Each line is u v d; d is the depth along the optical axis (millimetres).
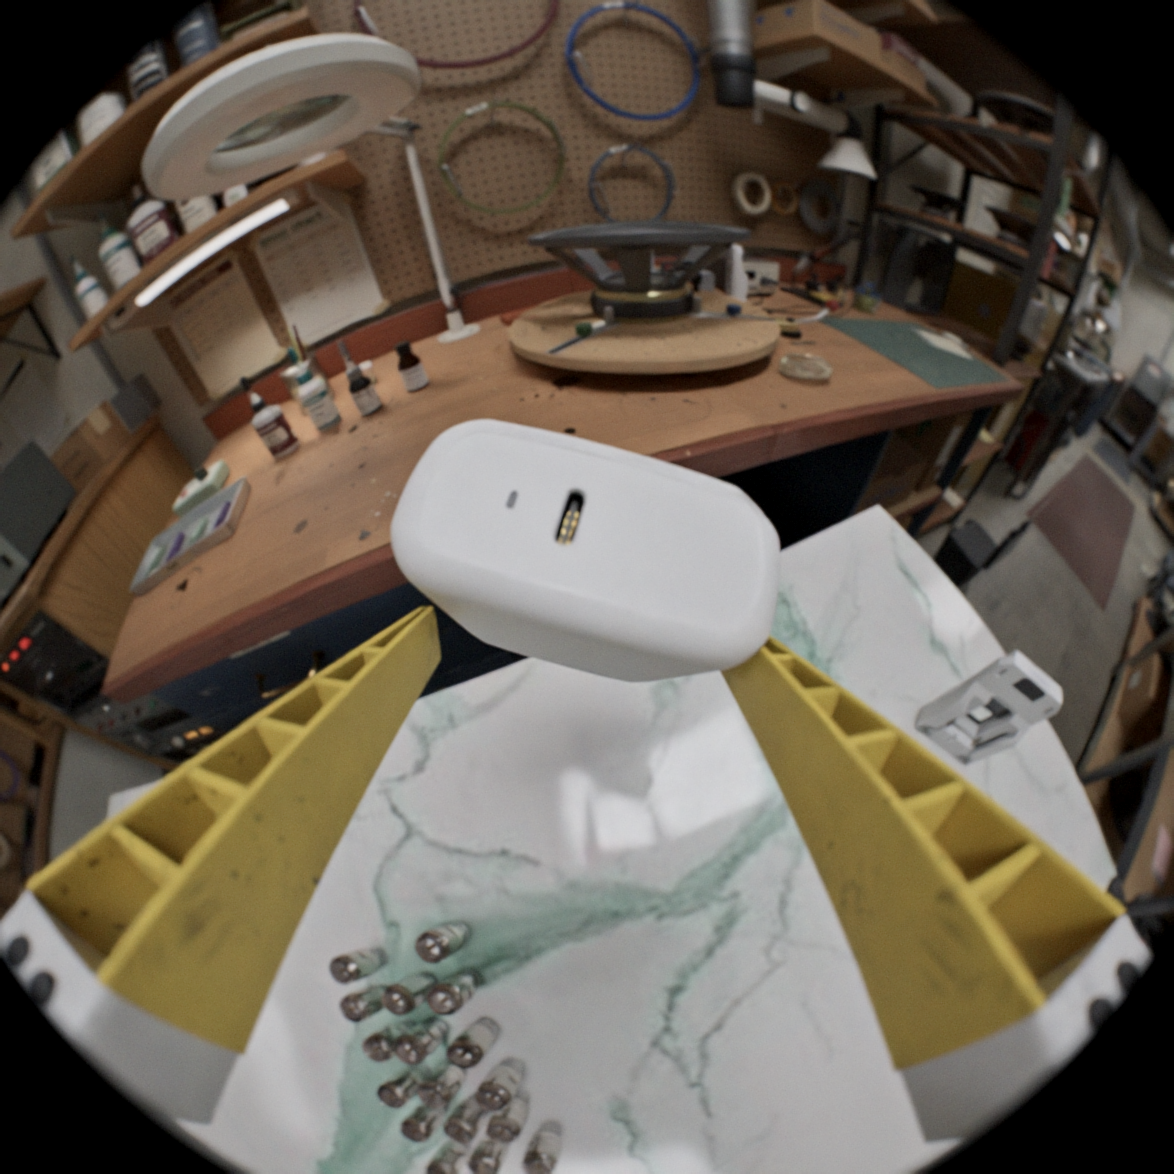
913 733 262
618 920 222
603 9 197
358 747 61
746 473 987
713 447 346
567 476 80
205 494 444
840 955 168
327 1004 166
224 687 391
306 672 433
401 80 106
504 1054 152
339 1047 138
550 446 82
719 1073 124
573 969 200
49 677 263
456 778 304
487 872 254
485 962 206
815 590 370
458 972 200
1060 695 137
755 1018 152
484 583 72
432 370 567
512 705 341
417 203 489
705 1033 152
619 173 540
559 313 530
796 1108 82
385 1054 119
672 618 72
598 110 412
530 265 690
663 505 80
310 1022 150
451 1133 76
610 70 334
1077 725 644
